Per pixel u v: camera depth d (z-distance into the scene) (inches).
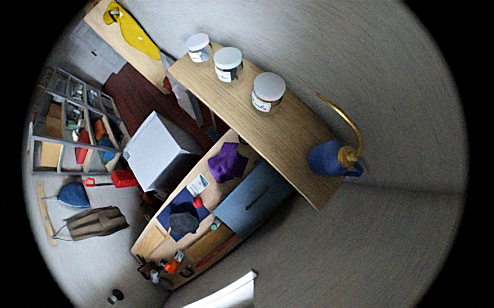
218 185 32.72
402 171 6.40
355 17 2.44
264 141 12.44
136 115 71.80
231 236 30.72
